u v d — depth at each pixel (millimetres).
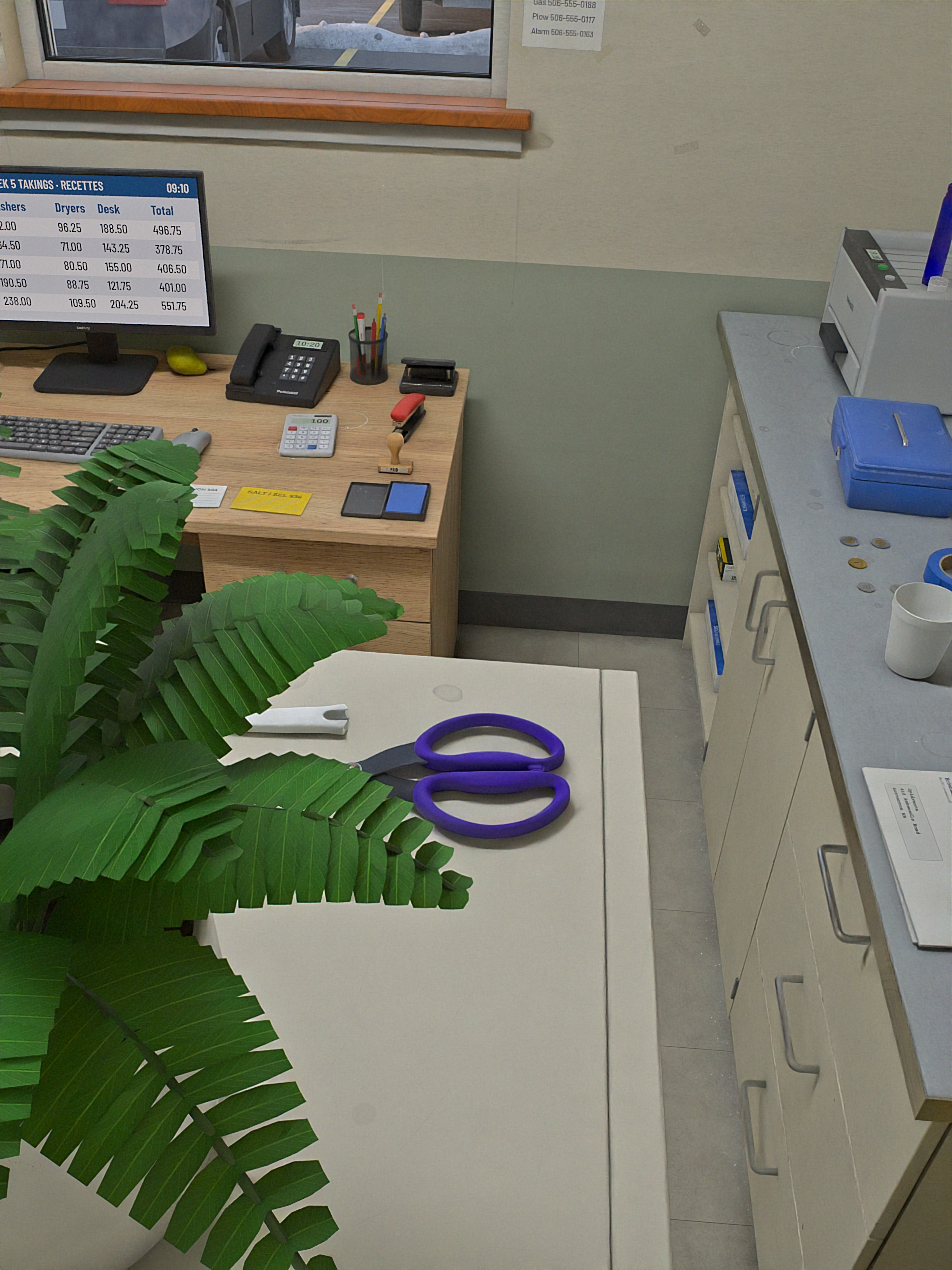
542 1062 458
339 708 619
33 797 270
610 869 543
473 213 2304
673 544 2741
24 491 1969
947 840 1153
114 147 2278
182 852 229
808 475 1792
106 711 325
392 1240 399
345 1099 442
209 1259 219
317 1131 431
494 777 576
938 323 1877
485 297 2409
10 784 345
